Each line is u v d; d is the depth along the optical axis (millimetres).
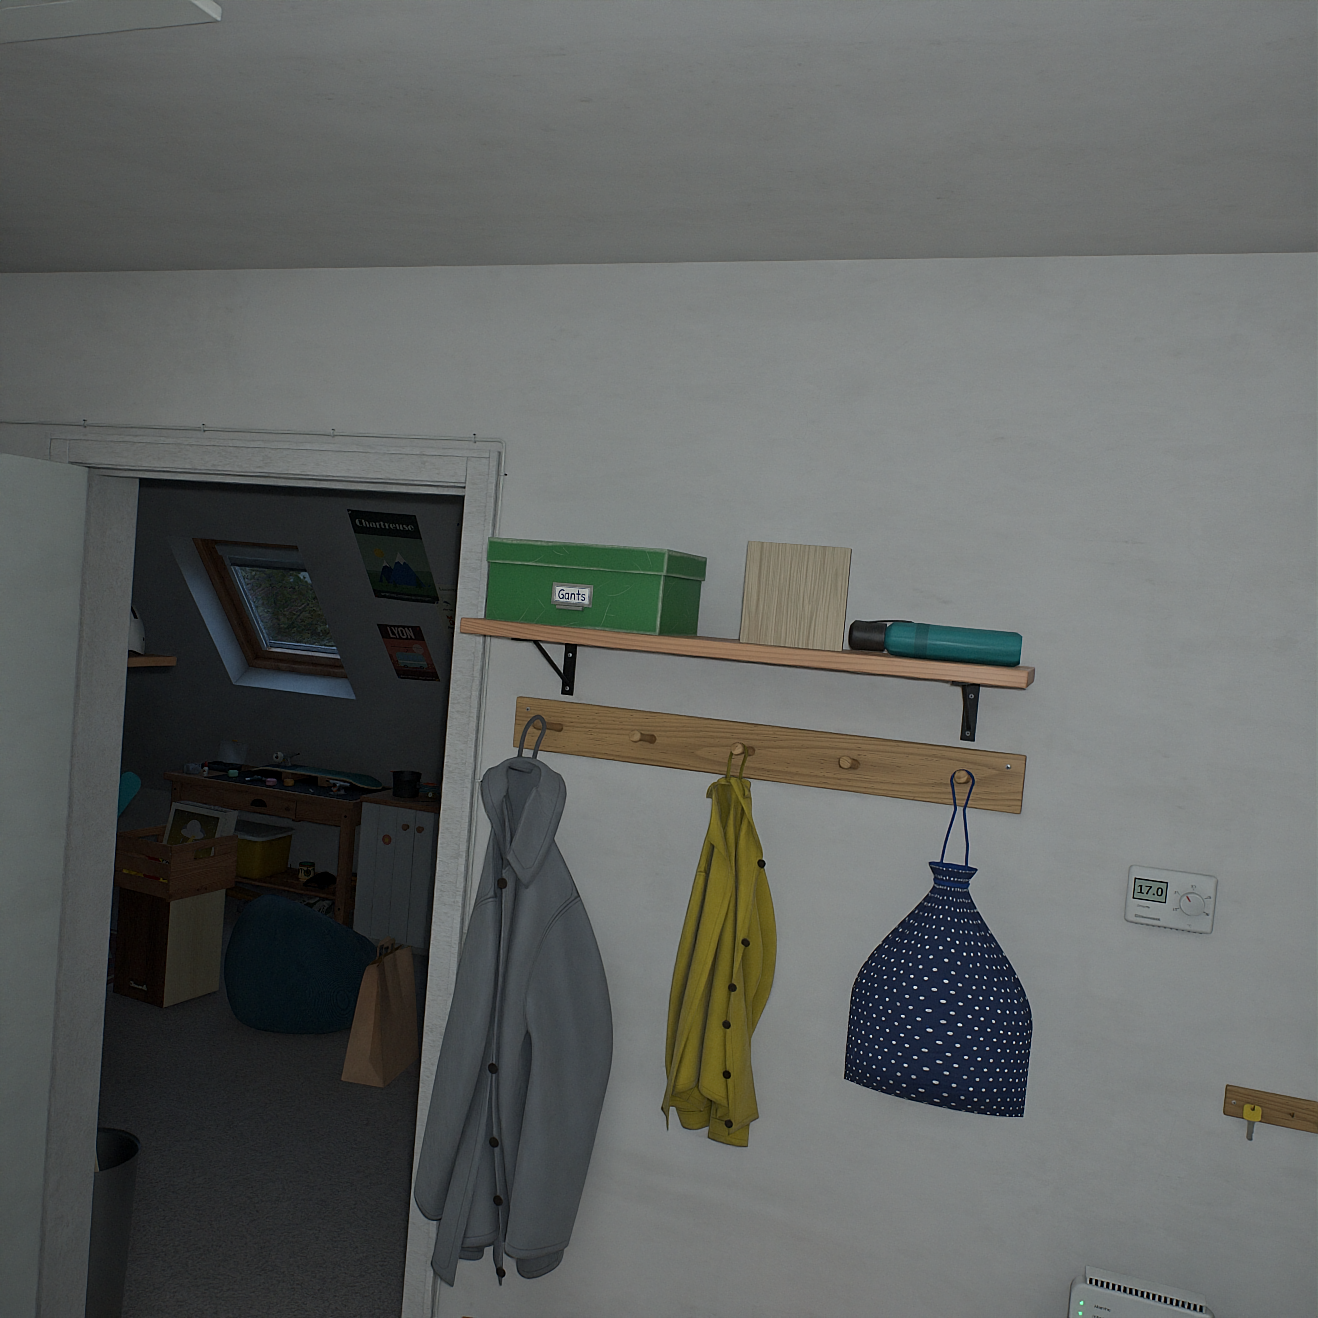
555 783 1950
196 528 5921
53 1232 2580
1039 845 1830
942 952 1781
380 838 6012
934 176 1531
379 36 1270
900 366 1891
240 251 2177
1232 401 1733
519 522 2116
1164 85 1230
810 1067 1954
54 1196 2573
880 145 1446
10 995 2373
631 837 2053
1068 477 1809
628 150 1531
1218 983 1749
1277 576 1716
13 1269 2443
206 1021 4884
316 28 1263
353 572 5758
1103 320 1790
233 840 5185
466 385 2148
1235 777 1738
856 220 1724
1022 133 1377
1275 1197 1728
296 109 1488
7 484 2258
